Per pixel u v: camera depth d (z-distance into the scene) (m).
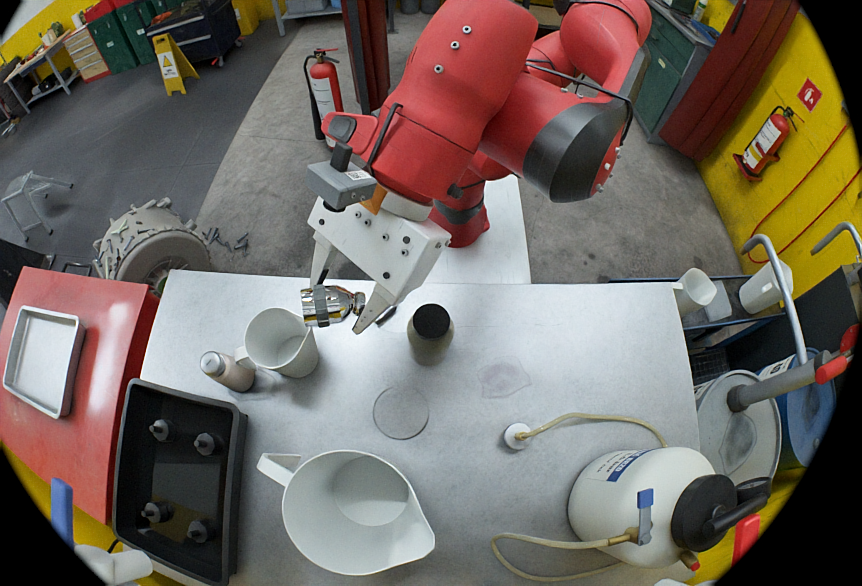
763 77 1.206
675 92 1.724
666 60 1.737
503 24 0.216
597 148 0.247
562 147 0.252
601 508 0.313
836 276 0.560
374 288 0.313
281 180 1.972
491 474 0.447
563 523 0.391
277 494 0.428
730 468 0.459
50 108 3.149
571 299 0.596
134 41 2.888
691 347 1.236
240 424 0.457
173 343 0.558
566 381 0.518
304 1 2.900
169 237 1.242
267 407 0.505
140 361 0.570
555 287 0.610
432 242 0.274
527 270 0.844
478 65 0.225
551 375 0.525
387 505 0.422
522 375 0.529
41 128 2.855
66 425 0.428
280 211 1.849
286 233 1.771
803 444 0.418
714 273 1.566
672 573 0.294
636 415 0.473
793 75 0.956
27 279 0.614
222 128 2.287
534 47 0.559
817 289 0.652
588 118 0.244
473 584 0.348
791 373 0.376
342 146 0.218
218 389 0.517
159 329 0.572
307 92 2.457
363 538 0.350
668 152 2.096
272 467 0.321
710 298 0.742
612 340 0.549
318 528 0.324
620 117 0.264
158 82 2.858
